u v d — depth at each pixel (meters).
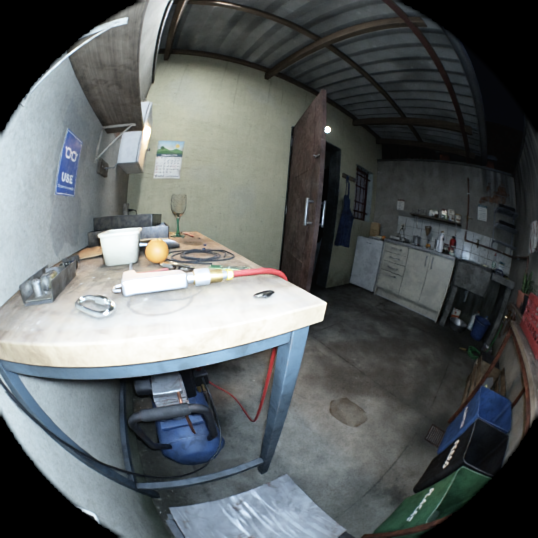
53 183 0.210
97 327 0.128
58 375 0.090
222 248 0.559
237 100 1.343
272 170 1.809
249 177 1.714
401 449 0.495
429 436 0.496
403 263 2.191
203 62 0.965
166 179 1.332
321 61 0.985
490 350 0.896
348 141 2.213
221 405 0.845
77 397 0.239
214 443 0.442
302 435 0.696
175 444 0.373
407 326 1.739
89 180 0.448
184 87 1.037
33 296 0.115
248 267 0.374
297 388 1.016
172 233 0.898
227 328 0.176
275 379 0.295
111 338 0.121
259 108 1.482
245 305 0.220
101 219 0.511
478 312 1.413
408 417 0.686
